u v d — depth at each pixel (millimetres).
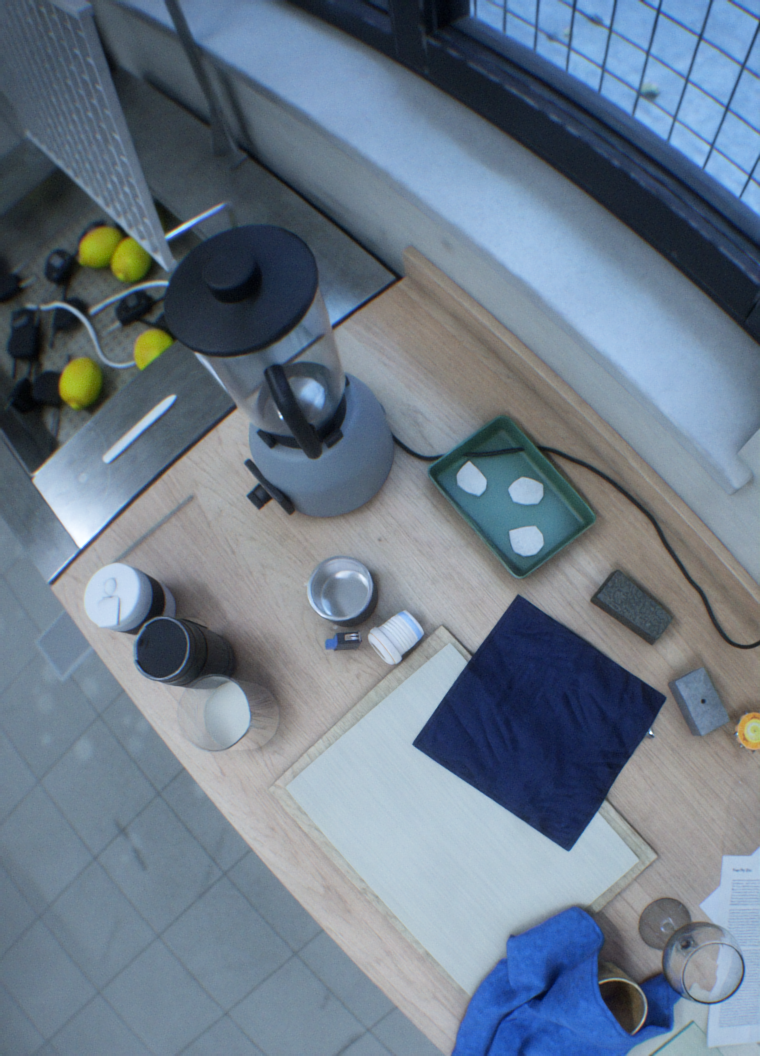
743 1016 849
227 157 896
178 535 877
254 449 758
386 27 619
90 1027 1734
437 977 855
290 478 758
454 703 849
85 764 1763
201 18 676
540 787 845
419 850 844
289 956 1744
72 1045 1732
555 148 600
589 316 653
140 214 699
